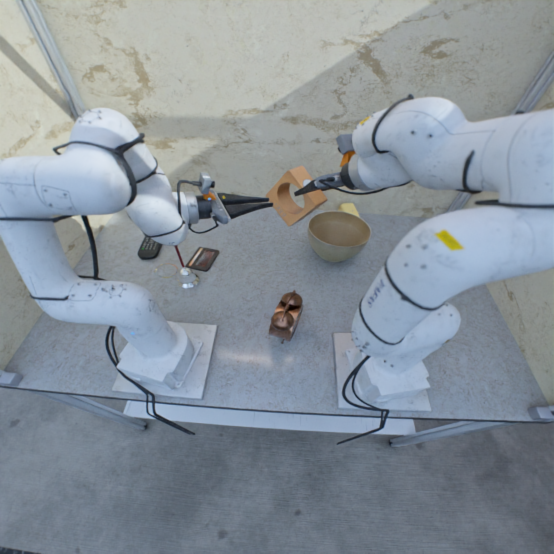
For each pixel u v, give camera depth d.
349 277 0.825
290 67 0.662
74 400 0.814
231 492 1.157
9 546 1.009
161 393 0.580
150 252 0.855
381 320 0.320
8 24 0.544
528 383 0.620
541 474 1.204
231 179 0.953
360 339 0.385
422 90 0.682
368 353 0.393
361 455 1.260
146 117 0.784
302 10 0.568
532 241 0.219
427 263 0.234
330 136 0.804
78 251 0.843
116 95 0.735
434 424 1.350
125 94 0.732
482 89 0.667
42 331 0.685
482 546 1.041
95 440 1.272
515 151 0.222
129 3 0.570
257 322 0.718
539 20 0.547
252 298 0.768
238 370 0.634
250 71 0.674
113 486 1.156
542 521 1.091
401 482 1.188
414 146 0.306
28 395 1.395
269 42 0.621
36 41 0.612
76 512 1.090
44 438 1.267
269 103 0.737
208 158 0.889
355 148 0.409
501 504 1.132
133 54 0.652
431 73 0.649
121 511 1.100
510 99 0.679
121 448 1.255
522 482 1.184
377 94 0.699
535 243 0.220
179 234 0.539
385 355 0.384
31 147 0.639
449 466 1.229
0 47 0.535
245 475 1.201
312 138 0.813
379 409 0.542
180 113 0.771
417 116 0.290
